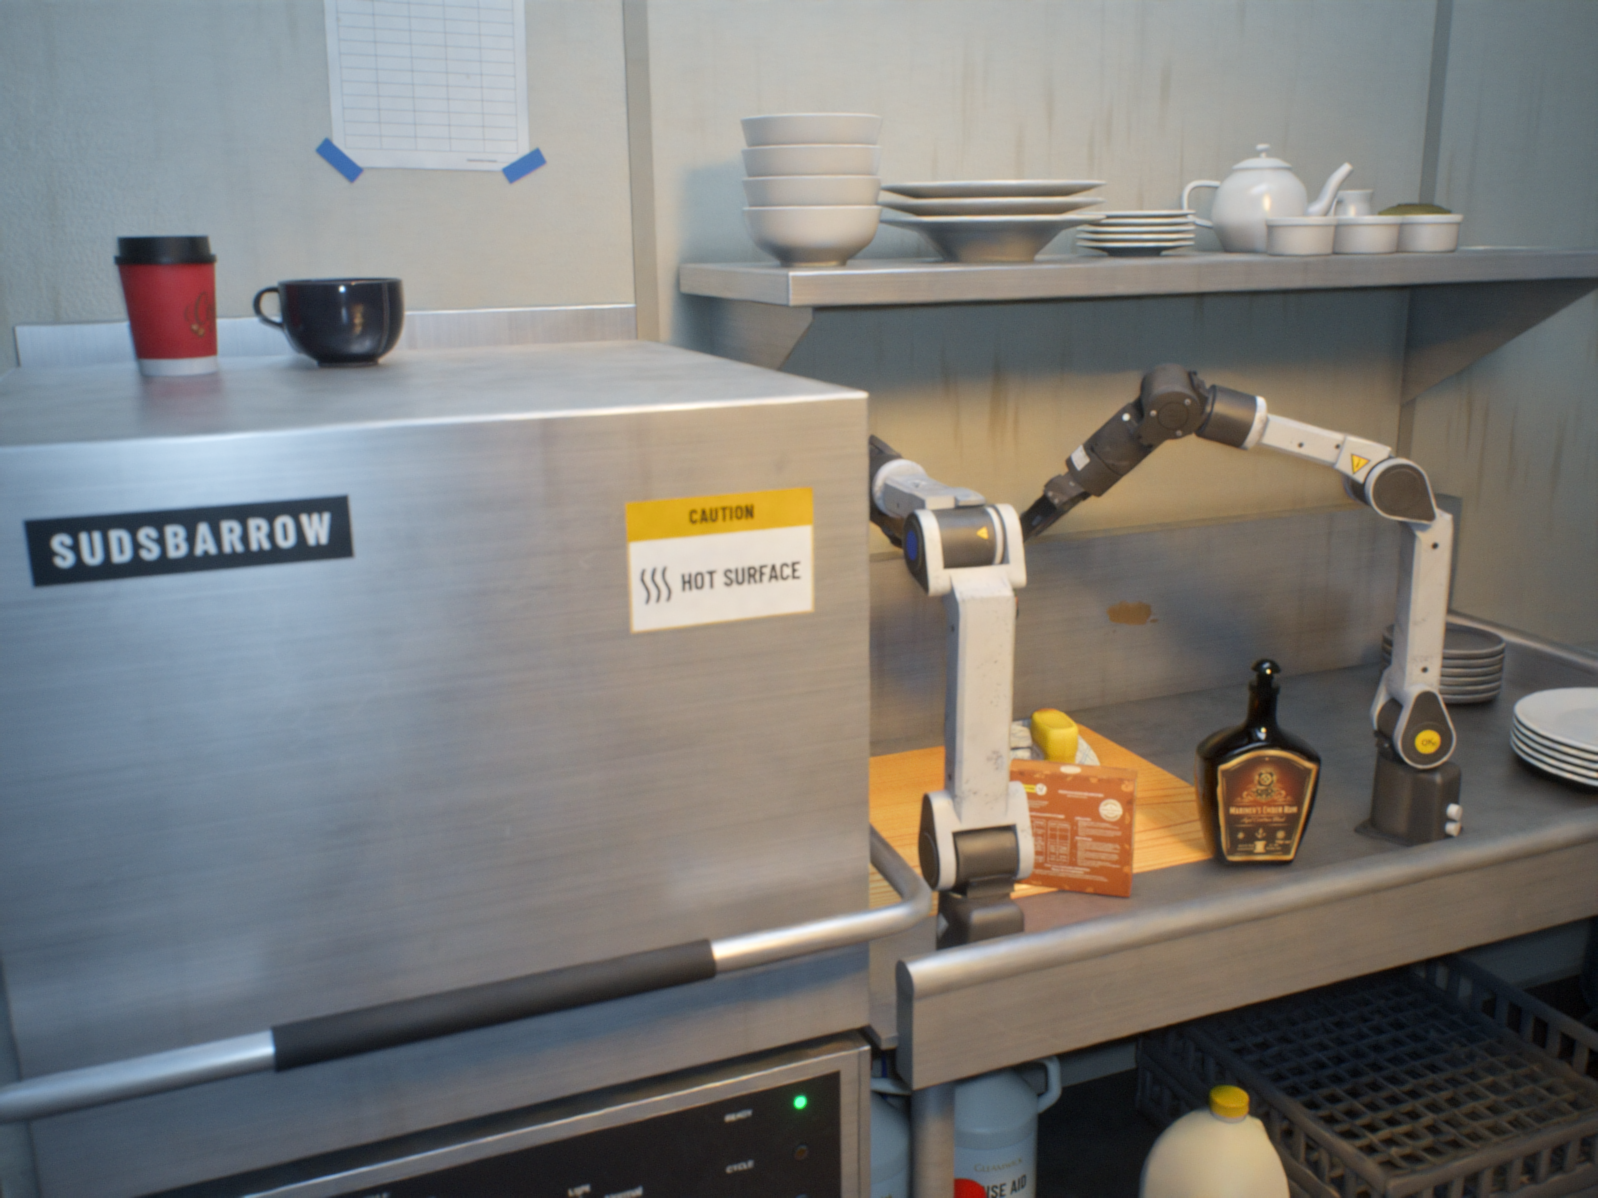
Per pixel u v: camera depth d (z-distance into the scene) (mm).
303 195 1614
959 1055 1277
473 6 1635
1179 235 1820
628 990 1101
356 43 1598
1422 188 2200
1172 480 2151
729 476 1116
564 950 1155
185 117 1552
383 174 1640
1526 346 2356
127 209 1552
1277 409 2194
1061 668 2089
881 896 1538
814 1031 1265
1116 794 1505
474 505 1046
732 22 1750
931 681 2011
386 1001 1108
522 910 1134
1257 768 1562
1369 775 1854
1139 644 2133
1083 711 2107
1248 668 2222
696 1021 1217
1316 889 1398
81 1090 965
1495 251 1864
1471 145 2219
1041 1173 2055
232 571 994
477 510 1048
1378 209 2180
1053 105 1937
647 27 1712
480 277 1707
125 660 981
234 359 1499
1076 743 1606
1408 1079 2062
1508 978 2701
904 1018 1265
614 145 1730
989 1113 1828
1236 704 2128
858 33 1812
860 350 1912
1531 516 2449
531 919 1138
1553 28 2227
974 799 1315
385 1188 1142
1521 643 2192
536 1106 1211
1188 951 1352
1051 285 1587
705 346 1830
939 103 1875
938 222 1632
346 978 1092
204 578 988
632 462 1084
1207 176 2053
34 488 936
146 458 957
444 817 1092
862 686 1203
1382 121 2146
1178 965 1351
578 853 1141
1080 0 1917
